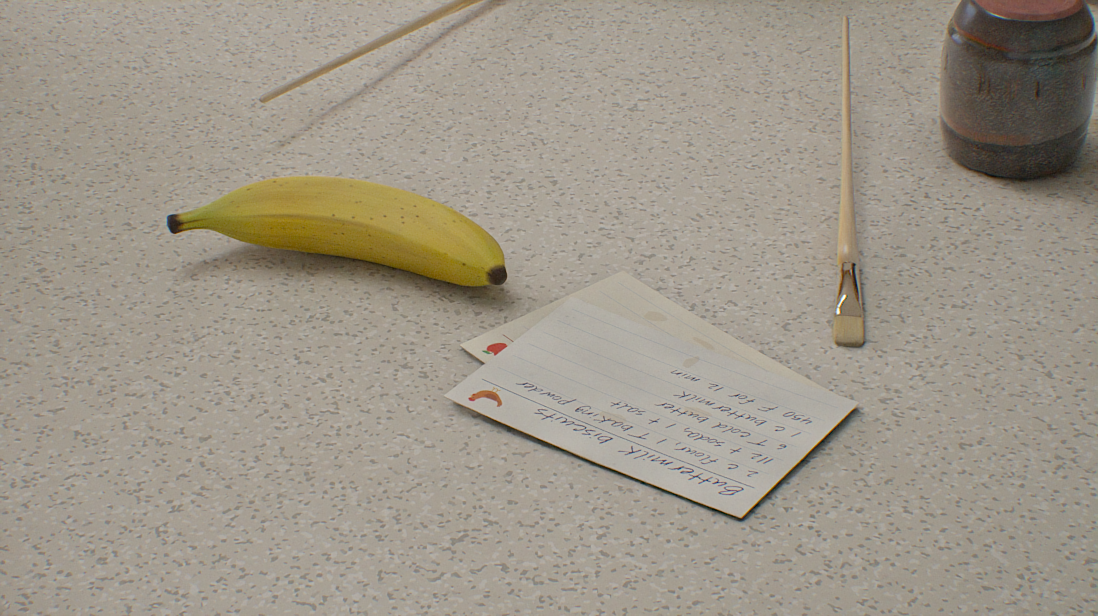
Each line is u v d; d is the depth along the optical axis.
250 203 1.273
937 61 1.477
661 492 1.124
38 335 1.229
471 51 1.485
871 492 1.125
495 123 1.411
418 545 1.092
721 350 1.219
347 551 1.088
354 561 1.082
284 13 1.528
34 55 1.481
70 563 1.080
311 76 1.405
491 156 1.380
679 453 1.145
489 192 1.347
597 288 1.261
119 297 1.258
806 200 1.341
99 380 1.197
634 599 1.062
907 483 1.130
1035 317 1.246
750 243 1.304
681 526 1.104
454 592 1.065
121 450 1.150
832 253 1.296
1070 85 1.331
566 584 1.070
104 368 1.205
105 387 1.192
